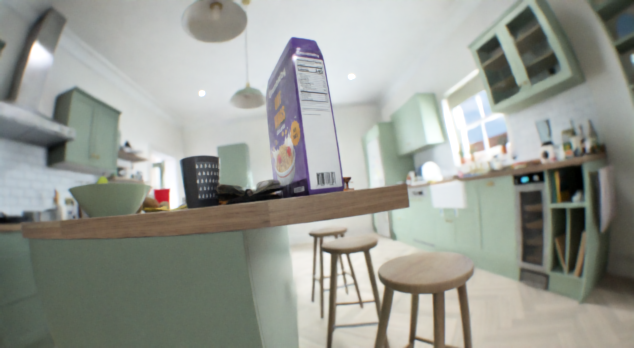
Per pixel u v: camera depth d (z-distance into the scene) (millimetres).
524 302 962
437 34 2410
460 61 2225
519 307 942
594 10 386
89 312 294
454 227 2085
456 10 1900
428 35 2510
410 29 2416
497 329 855
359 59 3159
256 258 399
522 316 847
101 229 312
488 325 926
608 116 639
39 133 1035
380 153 3871
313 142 358
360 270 2513
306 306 1769
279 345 476
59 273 295
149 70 2543
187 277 315
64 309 287
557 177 915
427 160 3418
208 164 403
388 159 3835
